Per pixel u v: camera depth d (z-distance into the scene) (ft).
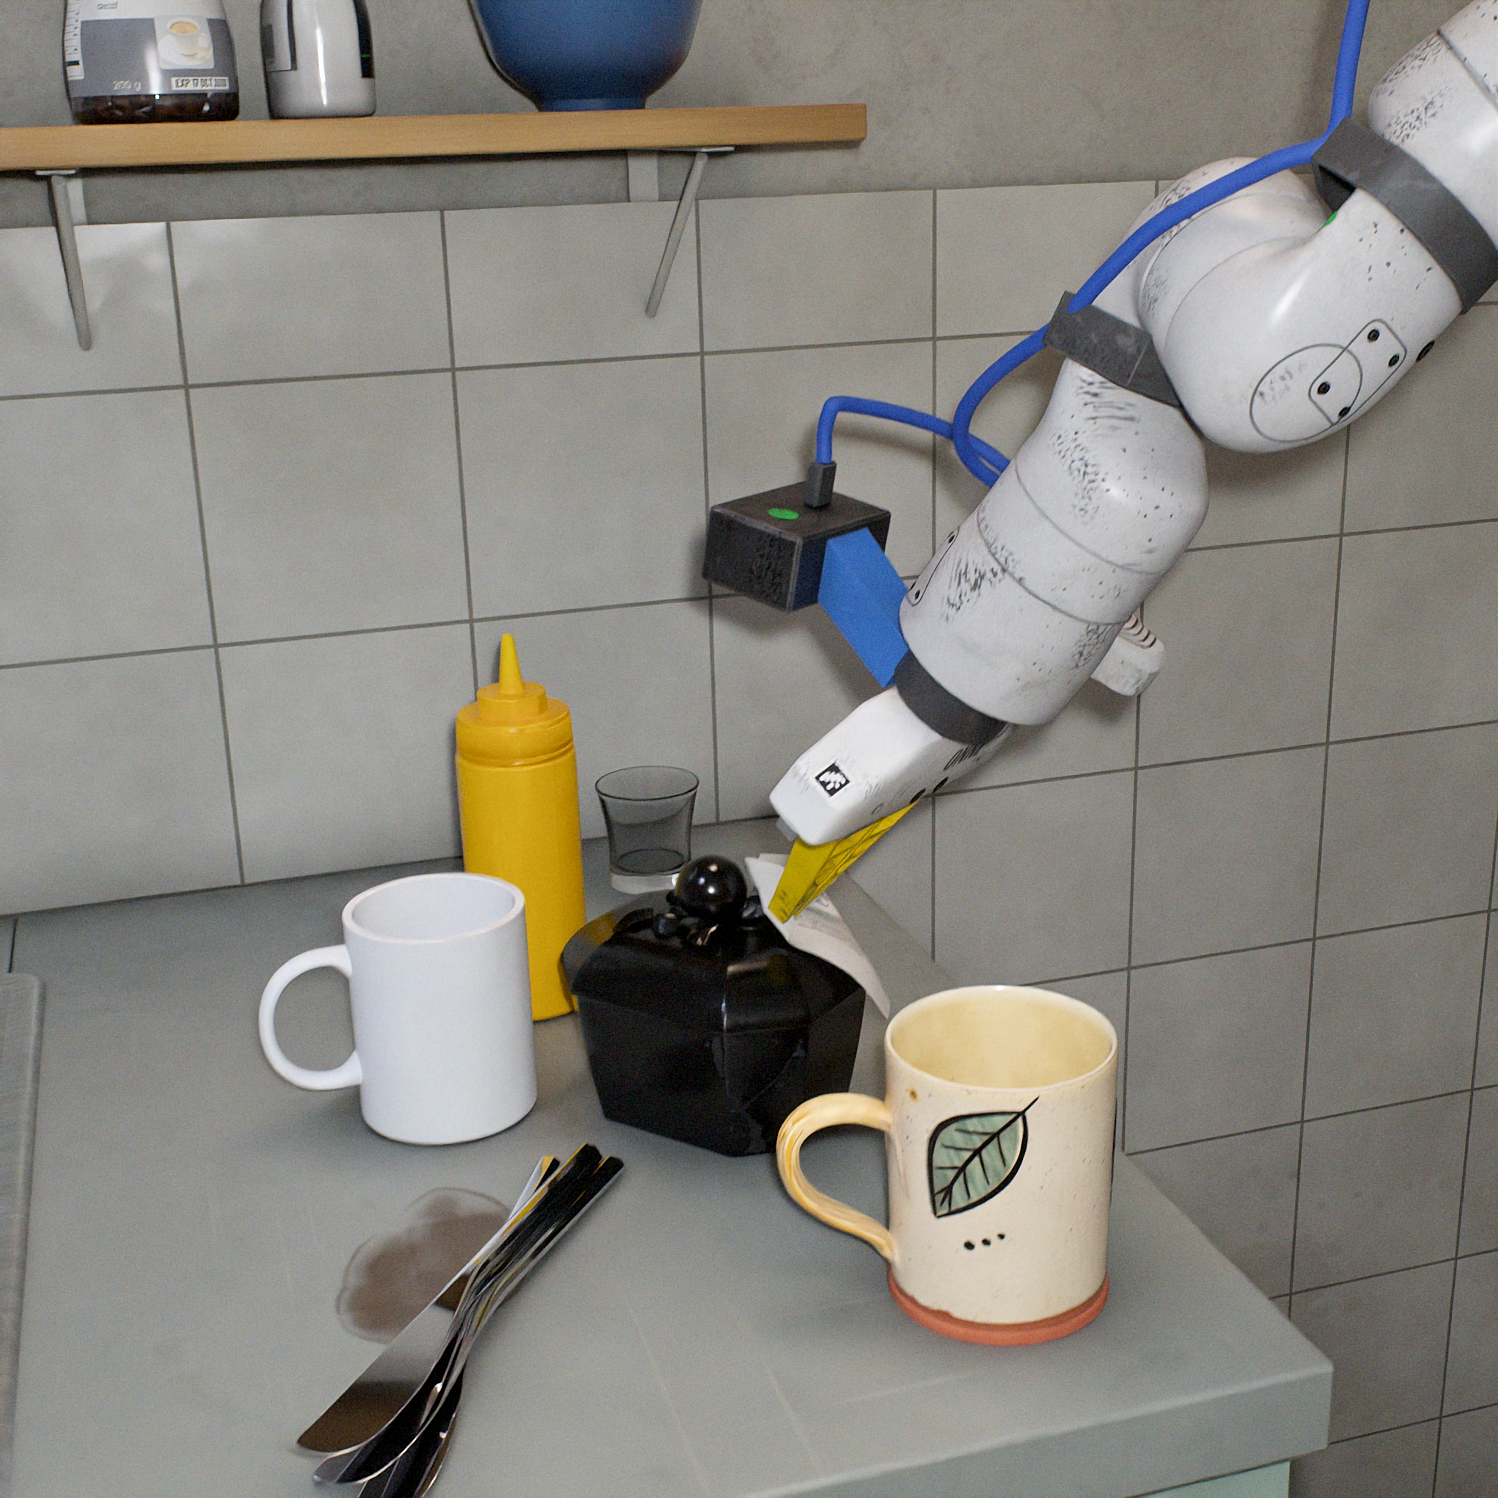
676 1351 2.416
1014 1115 2.306
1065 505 2.263
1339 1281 5.091
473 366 3.773
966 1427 2.261
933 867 4.386
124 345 3.579
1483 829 4.805
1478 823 4.795
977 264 4.010
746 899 2.911
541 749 3.165
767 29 3.778
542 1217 2.659
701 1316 2.484
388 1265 2.612
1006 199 3.988
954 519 4.158
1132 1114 4.743
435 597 3.881
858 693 4.209
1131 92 4.027
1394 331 2.058
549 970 3.275
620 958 2.863
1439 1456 5.381
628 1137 2.924
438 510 3.833
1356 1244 5.072
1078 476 2.248
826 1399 2.318
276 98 3.227
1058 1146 2.331
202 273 3.583
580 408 3.857
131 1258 2.649
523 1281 2.567
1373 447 4.405
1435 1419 5.336
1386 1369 5.230
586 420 3.867
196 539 3.715
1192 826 4.555
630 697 4.060
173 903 3.855
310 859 3.961
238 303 3.616
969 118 3.944
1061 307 2.264
